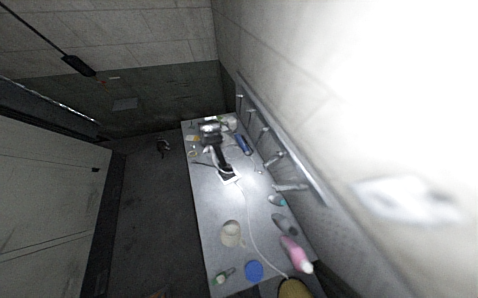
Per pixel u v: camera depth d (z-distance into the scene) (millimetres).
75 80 1095
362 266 362
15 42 808
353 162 298
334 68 264
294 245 560
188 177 1670
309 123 388
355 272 400
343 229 382
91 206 1190
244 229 703
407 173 213
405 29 165
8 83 989
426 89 166
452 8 133
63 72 1020
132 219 1386
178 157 1843
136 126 1852
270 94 547
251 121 879
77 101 1274
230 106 1551
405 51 171
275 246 662
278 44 394
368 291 375
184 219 1392
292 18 315
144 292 1078
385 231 284
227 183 842
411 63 170
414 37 161
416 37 159
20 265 738
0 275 673
